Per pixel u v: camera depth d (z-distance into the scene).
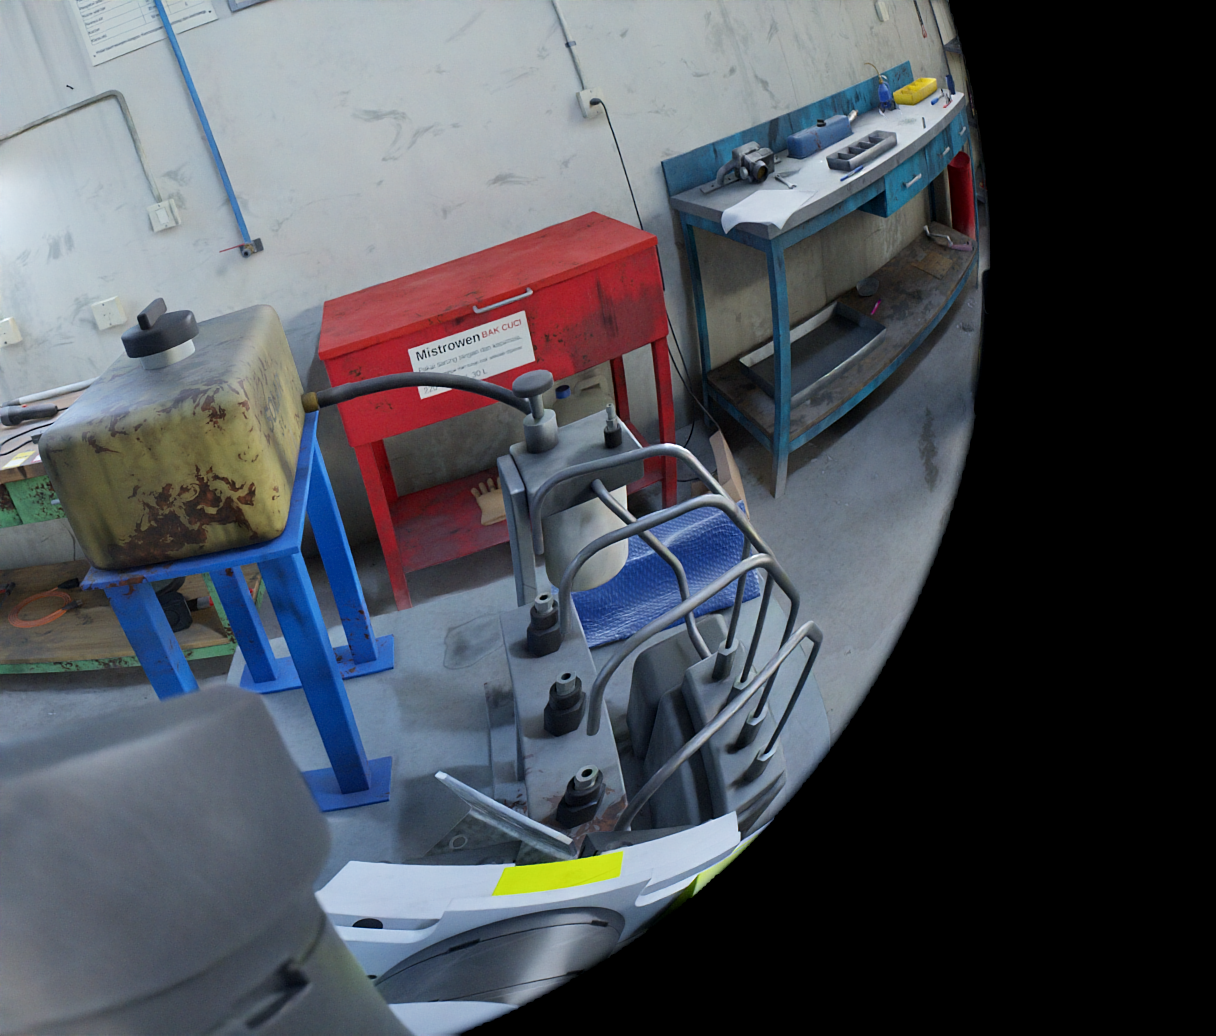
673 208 1.915
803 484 1.292
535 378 0.457
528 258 1.777
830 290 1.759
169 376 0.508
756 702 0.208
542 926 0.051
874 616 0.555
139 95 2.330
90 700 1.986
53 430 0.473
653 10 1.845
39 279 2.521
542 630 0.328
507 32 2.009
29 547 2.740
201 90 2.281
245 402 0.439
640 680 0.351
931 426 0.825
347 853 0.400
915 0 1.189
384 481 2.221
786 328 1.292
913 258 1.392
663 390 1.523
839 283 1.737
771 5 1.667
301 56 2.187
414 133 2.144
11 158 2.470
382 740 0.535
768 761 0.137
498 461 0.481
